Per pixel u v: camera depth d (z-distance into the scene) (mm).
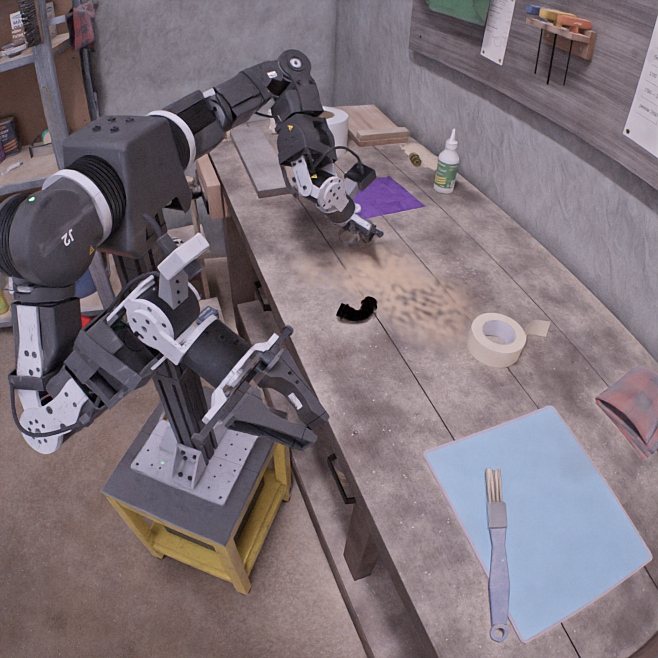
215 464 1035
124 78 1658
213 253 2362
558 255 947
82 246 473
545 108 819
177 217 2177
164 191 583
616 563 483
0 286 2026
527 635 433
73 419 474
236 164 1223
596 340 775
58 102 1282
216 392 441
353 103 1720
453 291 860
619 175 728
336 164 1228
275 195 1094
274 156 1208
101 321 457
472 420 657
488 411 668
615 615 438
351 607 1075
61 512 1390
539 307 837
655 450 602
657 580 461
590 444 622
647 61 552
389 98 1455
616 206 757
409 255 936
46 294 453
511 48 842
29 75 1508
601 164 762
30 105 1601
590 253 855
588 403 676
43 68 1185
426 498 572
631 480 574
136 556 1310
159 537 1220
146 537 1172
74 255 464
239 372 443
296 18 1615
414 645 981
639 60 566
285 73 716
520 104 918
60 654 1047
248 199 1085
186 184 628
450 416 662
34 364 470
